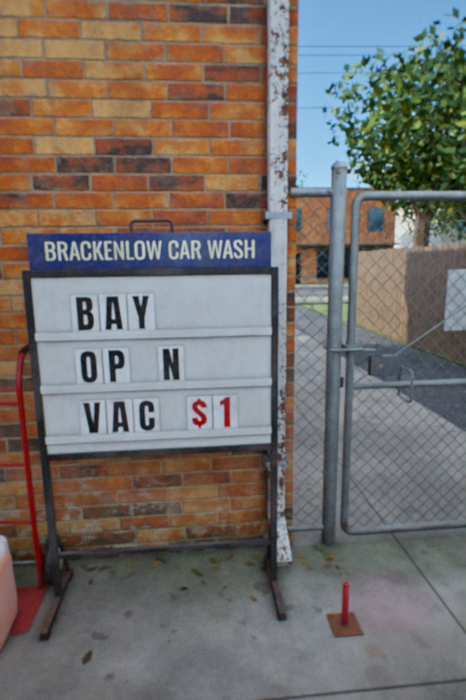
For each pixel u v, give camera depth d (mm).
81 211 1982
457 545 2370
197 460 2251
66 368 1814
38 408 1826
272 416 1926
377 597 2009
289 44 1934
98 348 1811
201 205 2024
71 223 1988
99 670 1666
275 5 1829
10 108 1881
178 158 1978
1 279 2004
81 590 2079
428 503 2786
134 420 1881
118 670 1664
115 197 1984
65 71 1874
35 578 2164
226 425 1916
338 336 2163
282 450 2197
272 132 1919
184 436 1902
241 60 1928
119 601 2007
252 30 1911
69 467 2196
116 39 1869
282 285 2046
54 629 1857
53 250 1721
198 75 1924
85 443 1880
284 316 2073
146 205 2003
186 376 1866
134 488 2248
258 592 2050
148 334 1807
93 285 1763
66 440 1857
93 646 1771
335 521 2365
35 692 1583
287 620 1887
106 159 1952
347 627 1839
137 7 1855
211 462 2260
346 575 2154
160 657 1717
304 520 2621
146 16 1864
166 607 1968
